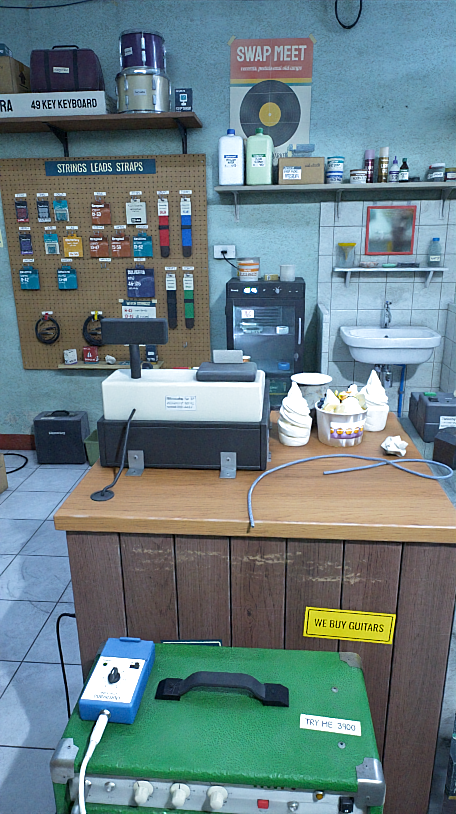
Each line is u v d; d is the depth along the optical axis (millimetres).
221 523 874
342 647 941
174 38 2800
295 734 721
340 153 2898
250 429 1021
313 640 941
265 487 982
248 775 669
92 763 686
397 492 957
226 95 2859
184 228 3039
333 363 3232
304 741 710
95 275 3177
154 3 2761
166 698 775
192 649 870
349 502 923
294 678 811
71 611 2035
